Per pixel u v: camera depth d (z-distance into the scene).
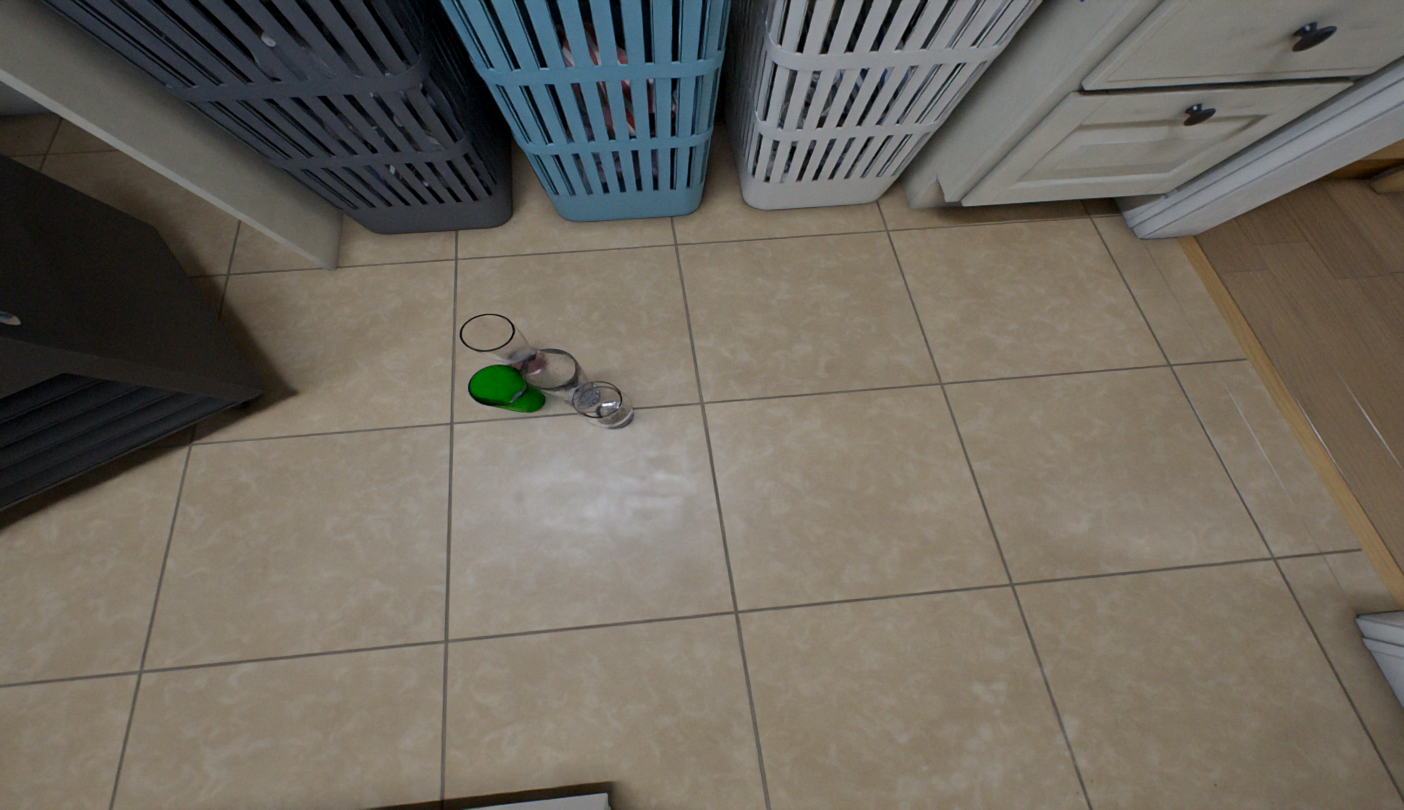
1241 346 0.882
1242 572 0.744
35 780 0.634
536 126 0.682
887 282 0.920
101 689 0.671
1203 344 0.882
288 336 0.864
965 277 0.926
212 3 0.476
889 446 0.807
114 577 0.721
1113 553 0.752
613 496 0.773
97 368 0.547
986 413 0.830
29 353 0.465
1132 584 0.736
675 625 0.708
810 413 0.826
